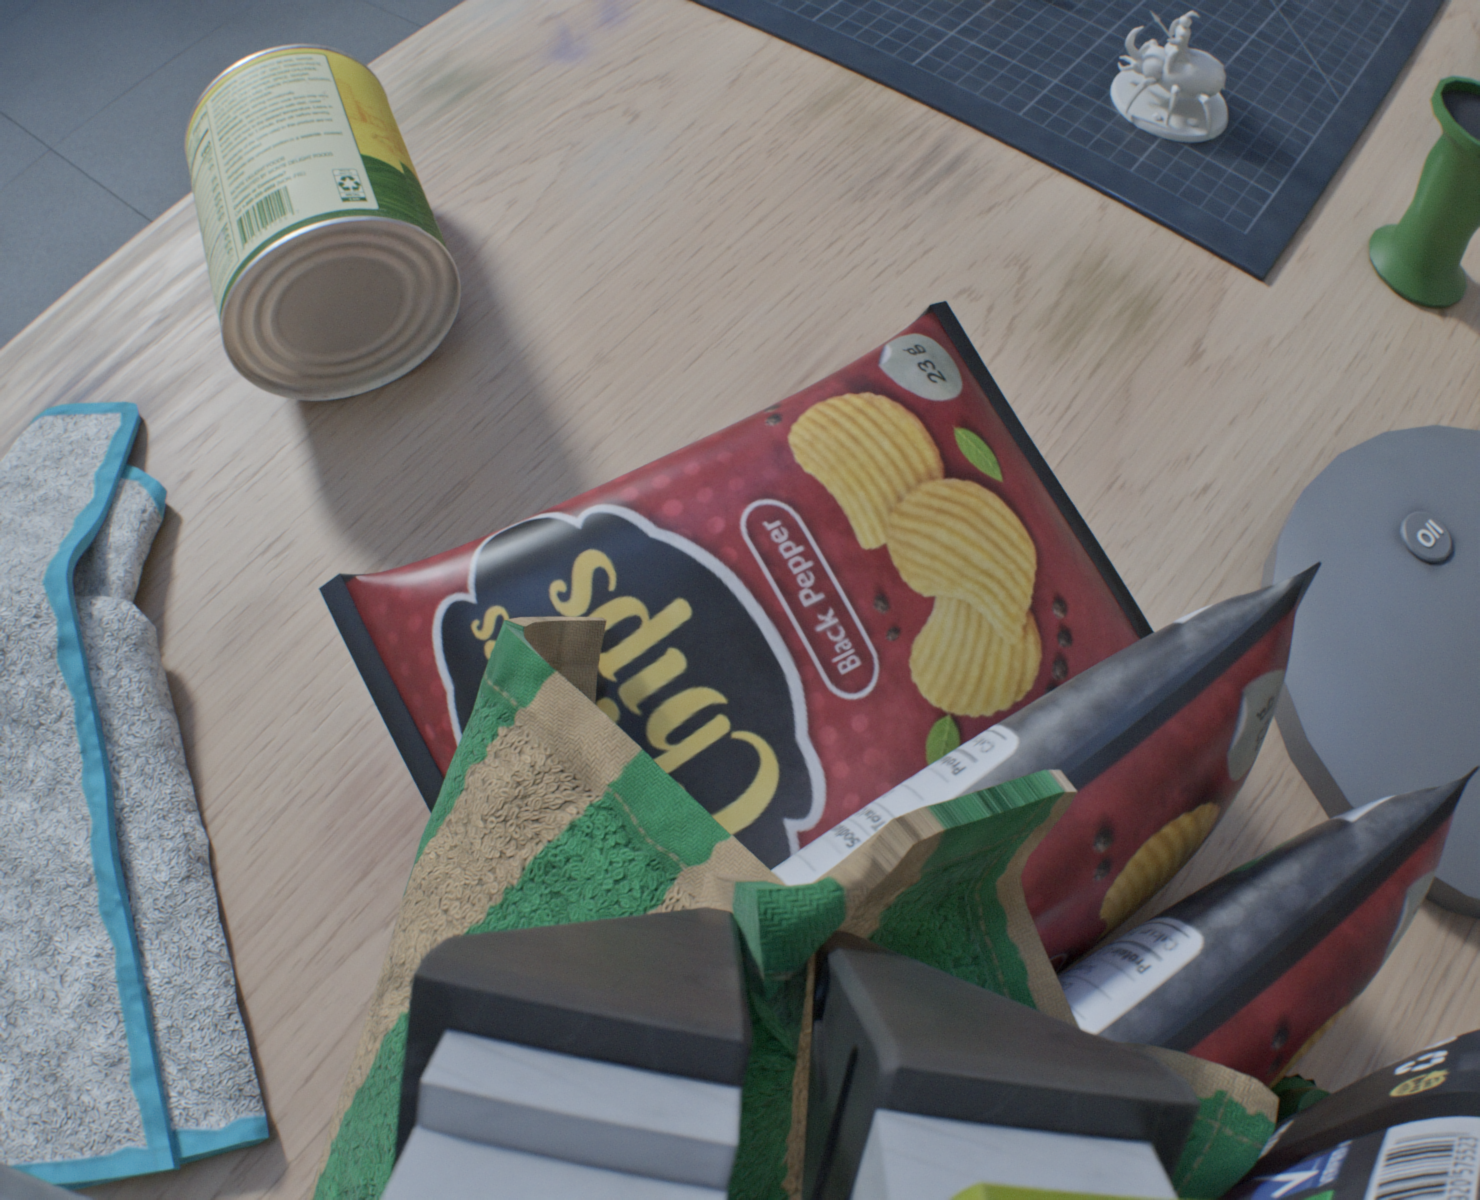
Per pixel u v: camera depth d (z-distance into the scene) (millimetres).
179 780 329
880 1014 105
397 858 328
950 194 444
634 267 427
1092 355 408
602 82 477
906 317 415
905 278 424
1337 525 351
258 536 376
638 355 408
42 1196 81
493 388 402
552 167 452
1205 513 378
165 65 1679
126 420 391
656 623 261
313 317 368
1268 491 383
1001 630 274
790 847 255
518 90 475
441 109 471
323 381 392
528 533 269
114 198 1534
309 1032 305
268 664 355
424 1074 92
